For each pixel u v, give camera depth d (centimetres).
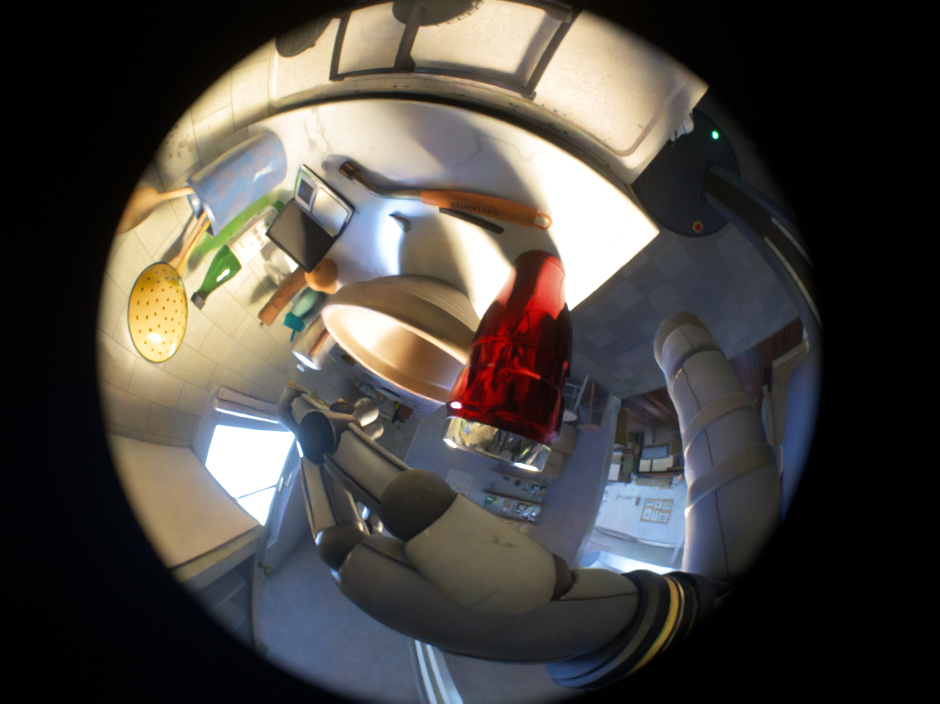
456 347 18.8
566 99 7.1
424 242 24.3
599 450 180.7
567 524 156.8
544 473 199.9
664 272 71.9
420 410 159.6
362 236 26.2
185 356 15.9
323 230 25.0
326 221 23.7
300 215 22.1
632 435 271.9
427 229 22.4
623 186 52.1
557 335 13.2
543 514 198.6
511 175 13.8
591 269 18.6
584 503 156.5
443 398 39.9
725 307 53.9
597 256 17.0
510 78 6.8
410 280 22.3
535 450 10.4
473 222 18.3
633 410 205.9
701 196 21.3
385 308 17.4
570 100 7.0
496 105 10.3
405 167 15.6
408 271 30.2
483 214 16.8
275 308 34.5
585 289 21.1
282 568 54.1
